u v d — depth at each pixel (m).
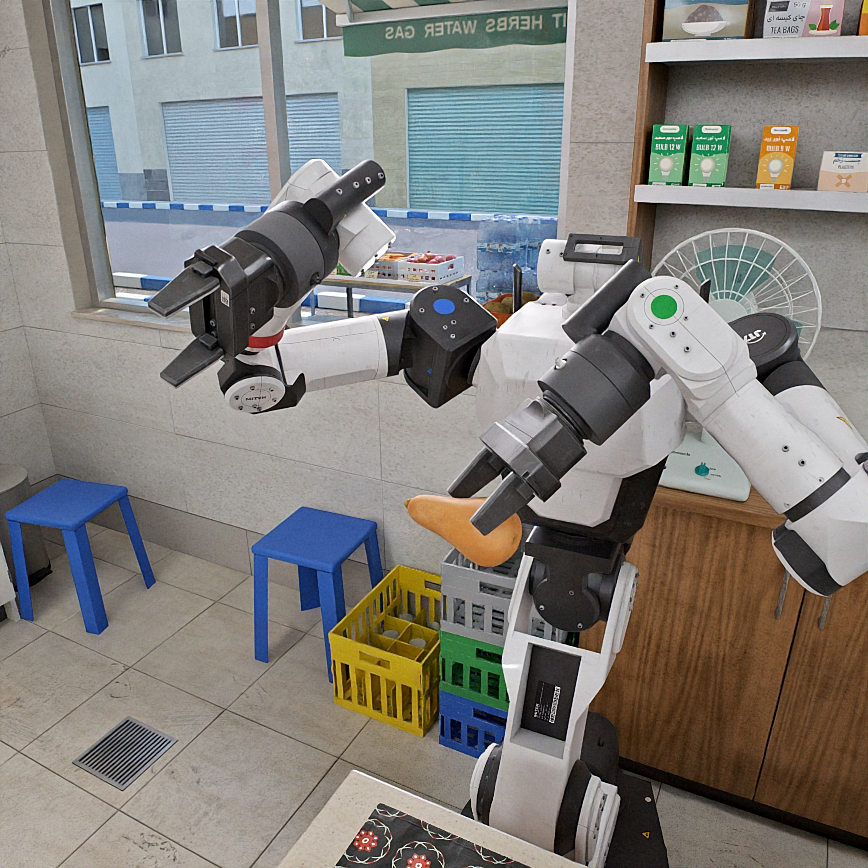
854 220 1.458
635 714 1.746
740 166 1.521
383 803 0.754
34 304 2.801
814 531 0.620
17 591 2.658
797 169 1.474
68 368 2.840
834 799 1.577
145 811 1.773
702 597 1.556
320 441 2.359
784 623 1.490
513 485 0.654
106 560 2.864
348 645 2.008
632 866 1.448
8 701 2.125
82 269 2.694
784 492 0.623
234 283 0.630
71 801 1.796
